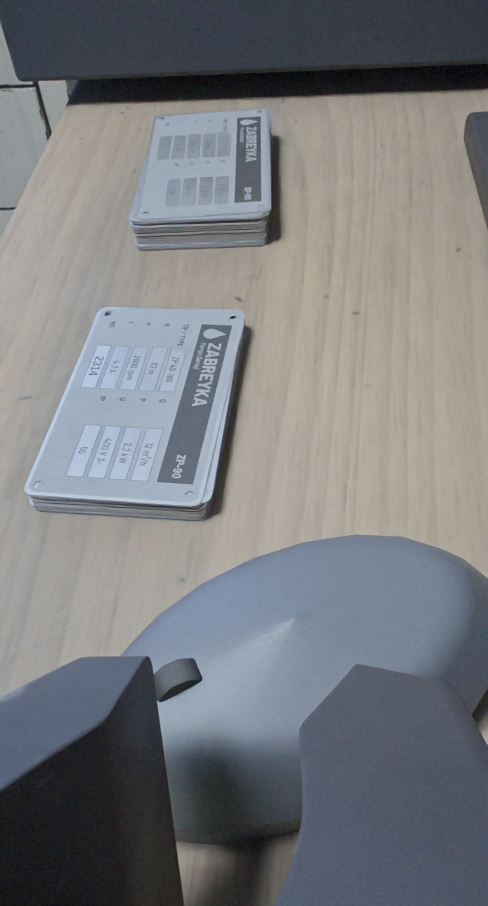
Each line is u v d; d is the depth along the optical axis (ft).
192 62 1.332
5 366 0.967
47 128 3.753
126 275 1.072
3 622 0.731
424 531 0.764
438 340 0.942
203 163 1.155
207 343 0.925
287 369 0.928
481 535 0.756
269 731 0.541
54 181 1.249
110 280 1.067
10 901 0.318
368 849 0.266
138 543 0.779
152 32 1.301
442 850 0.265
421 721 0.354
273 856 0.584
